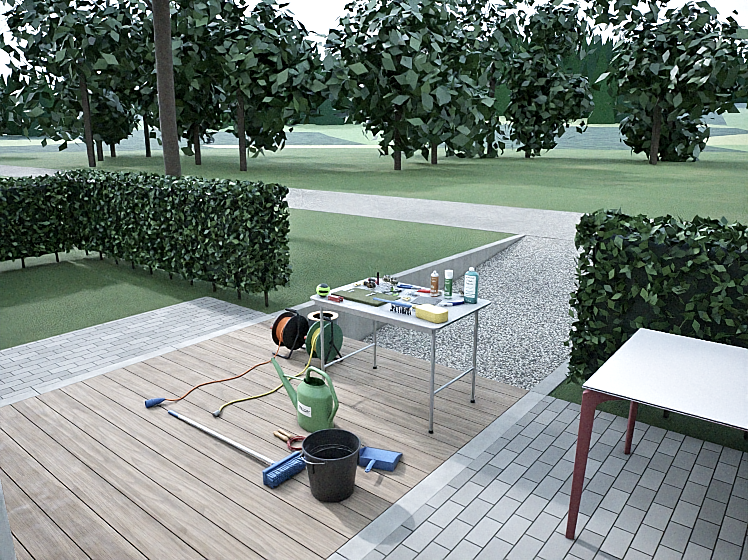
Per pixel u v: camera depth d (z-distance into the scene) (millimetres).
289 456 3010
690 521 2591
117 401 3799
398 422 3523
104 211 7320
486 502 2751
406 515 2661
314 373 4245
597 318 3541
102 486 2876
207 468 3039
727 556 2367
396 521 2620
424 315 3272
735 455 3120
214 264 6039
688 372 2434
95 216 7480
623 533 2522
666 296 3198
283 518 2642
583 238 3486
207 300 6098
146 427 3463
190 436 3362
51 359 4505
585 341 3851
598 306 3523
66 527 2568
